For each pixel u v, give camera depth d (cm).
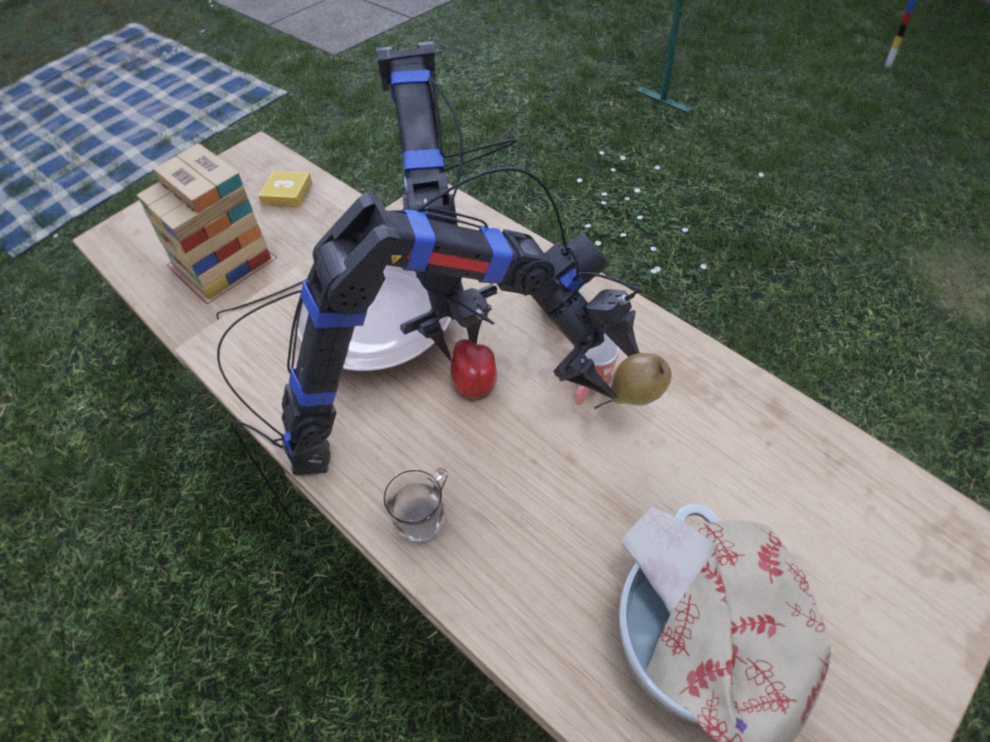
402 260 77.7
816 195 232.7
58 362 194.6
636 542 83.4
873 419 174.1
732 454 101.4
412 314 120.0
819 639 75.1
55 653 140.2
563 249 91.4
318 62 302.2
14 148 271.5
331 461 102.7
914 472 98.1
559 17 323.4
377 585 150.9
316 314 78.7
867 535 92.3
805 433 103.2
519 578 90.6
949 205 229.1
